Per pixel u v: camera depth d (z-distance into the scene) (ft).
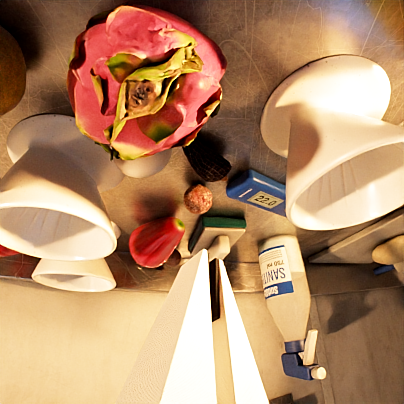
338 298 2.193
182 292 0.300
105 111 0.274
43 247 0.736
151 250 1.044
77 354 1.142
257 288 1.766
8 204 0.451
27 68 0.463
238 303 1.721
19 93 0.420
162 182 0.896
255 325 1.690
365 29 0.442
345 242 1.791
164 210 1.074
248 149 0.777
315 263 2.196
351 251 1.962
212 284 0.343
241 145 0.760
